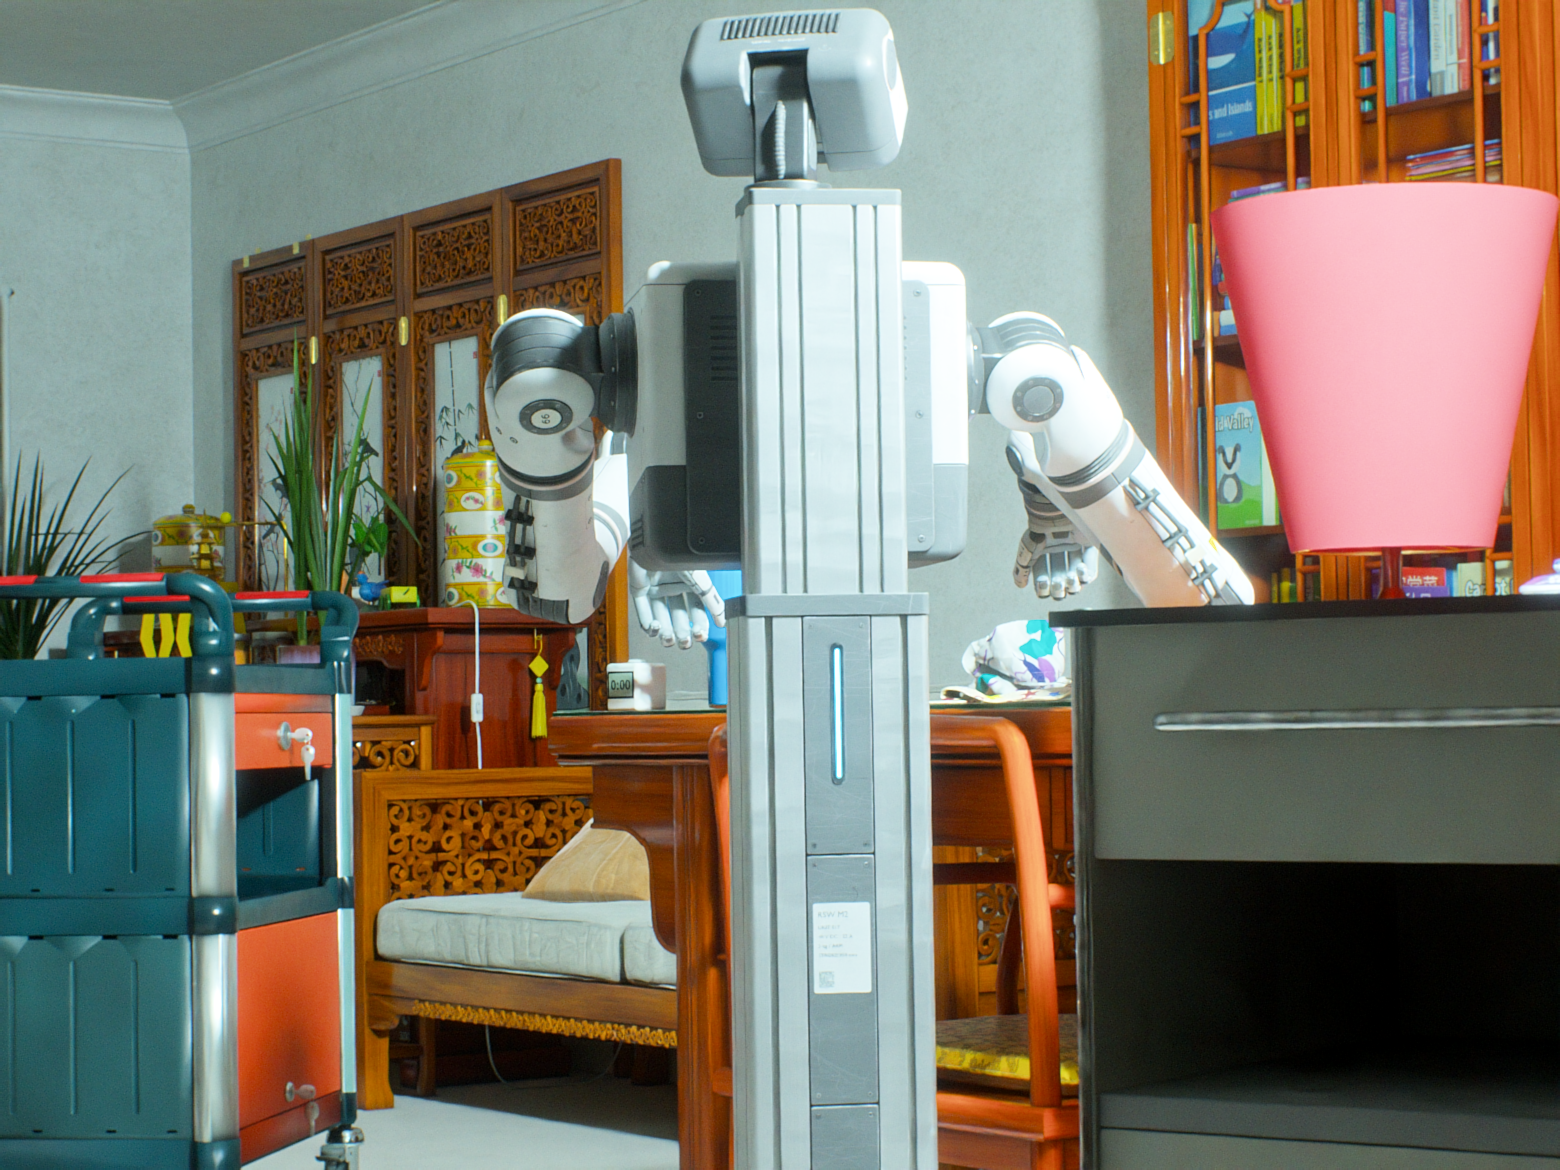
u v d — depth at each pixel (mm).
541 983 6639
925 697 2884
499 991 6771
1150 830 1890
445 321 8494
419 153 8704
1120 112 6462
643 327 2995
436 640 7620
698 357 2983
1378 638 1811
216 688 5002
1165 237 5755
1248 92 5663
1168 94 5750
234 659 5032
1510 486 5110
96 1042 5023
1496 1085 1910
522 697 7867
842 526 2893
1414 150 5705
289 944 5350
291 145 9294
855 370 2904
